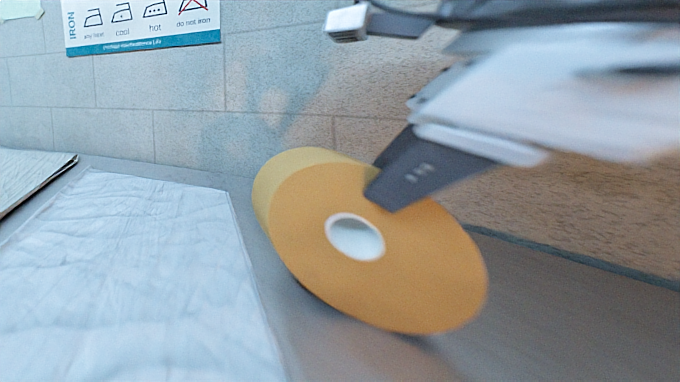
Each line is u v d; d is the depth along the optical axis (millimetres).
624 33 121
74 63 505
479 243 261
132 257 212
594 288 239
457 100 129
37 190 348
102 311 175
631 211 266
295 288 191
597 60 112
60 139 545
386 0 292
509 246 264
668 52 107
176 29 393
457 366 170
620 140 110
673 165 258
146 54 428
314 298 186
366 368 159
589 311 220
